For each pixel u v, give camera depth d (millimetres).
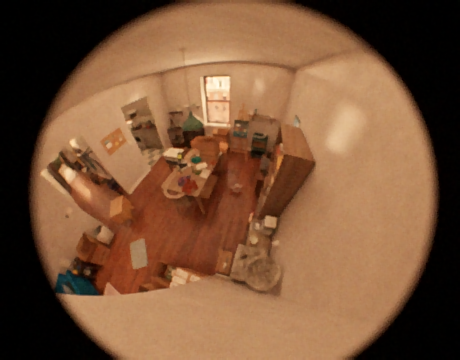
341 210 478
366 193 325
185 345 89
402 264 95
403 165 145
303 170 954
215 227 2344
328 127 668
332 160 621
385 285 120
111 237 1896
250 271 974
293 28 226
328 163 668
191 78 2276
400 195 160
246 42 602
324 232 579
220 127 3480
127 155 2349
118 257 1725
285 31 286
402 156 145
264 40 506
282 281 878
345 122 465
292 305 470
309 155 901
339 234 447
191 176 2136
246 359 78
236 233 2283
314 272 530
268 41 514
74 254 1014
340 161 535
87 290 802
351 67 259
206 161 2399
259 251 1475
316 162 850
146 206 2548
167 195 1762
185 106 2912
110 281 1361
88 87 469
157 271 1506
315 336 129
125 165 2372
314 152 901
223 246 2122
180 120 3507
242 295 623
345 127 471
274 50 734
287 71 1720
